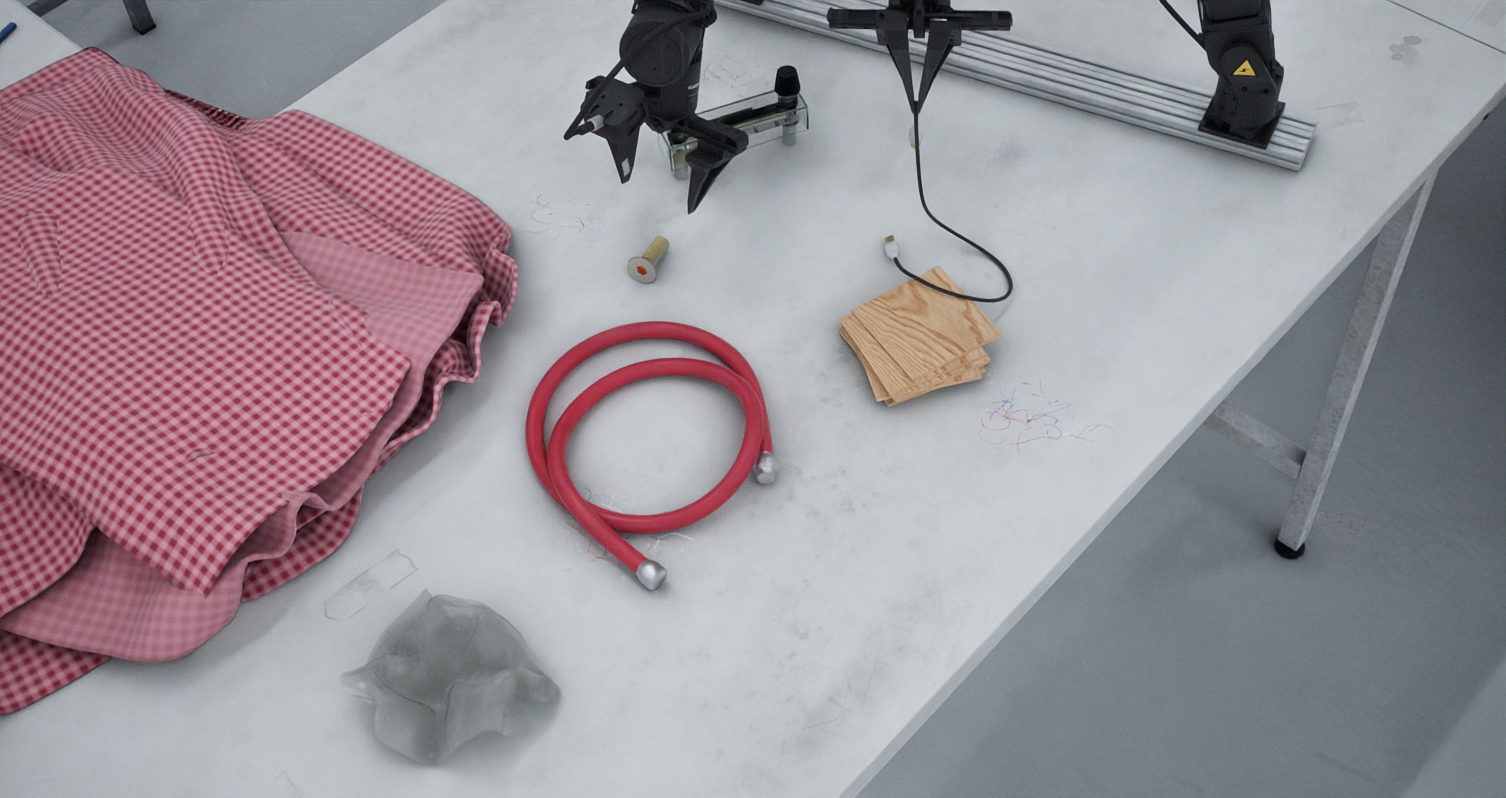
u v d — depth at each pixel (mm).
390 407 1566
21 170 1762
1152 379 1606
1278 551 2417
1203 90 1812
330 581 1512
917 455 1565
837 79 1881
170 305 1597
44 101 1914
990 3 1946
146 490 1449
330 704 1437
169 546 1440
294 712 1434
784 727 1404
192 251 1658
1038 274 1692
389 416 1572
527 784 1384
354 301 1649
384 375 1582
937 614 1462
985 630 1450
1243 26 1654
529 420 1592
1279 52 1873
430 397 1605
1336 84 1838
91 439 1479
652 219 1764
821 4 1927
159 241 1666
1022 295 1677
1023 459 1557
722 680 1433
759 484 1554
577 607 1483
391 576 1512
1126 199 1749
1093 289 1677
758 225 1751
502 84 1902
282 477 1491
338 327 1606
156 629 1437
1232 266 1687
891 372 1595
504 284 1679
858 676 1429
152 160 1803
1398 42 1874
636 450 1584
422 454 1593
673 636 1461
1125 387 1601
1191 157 1781
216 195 1725
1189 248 1704
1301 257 1690
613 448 1586
